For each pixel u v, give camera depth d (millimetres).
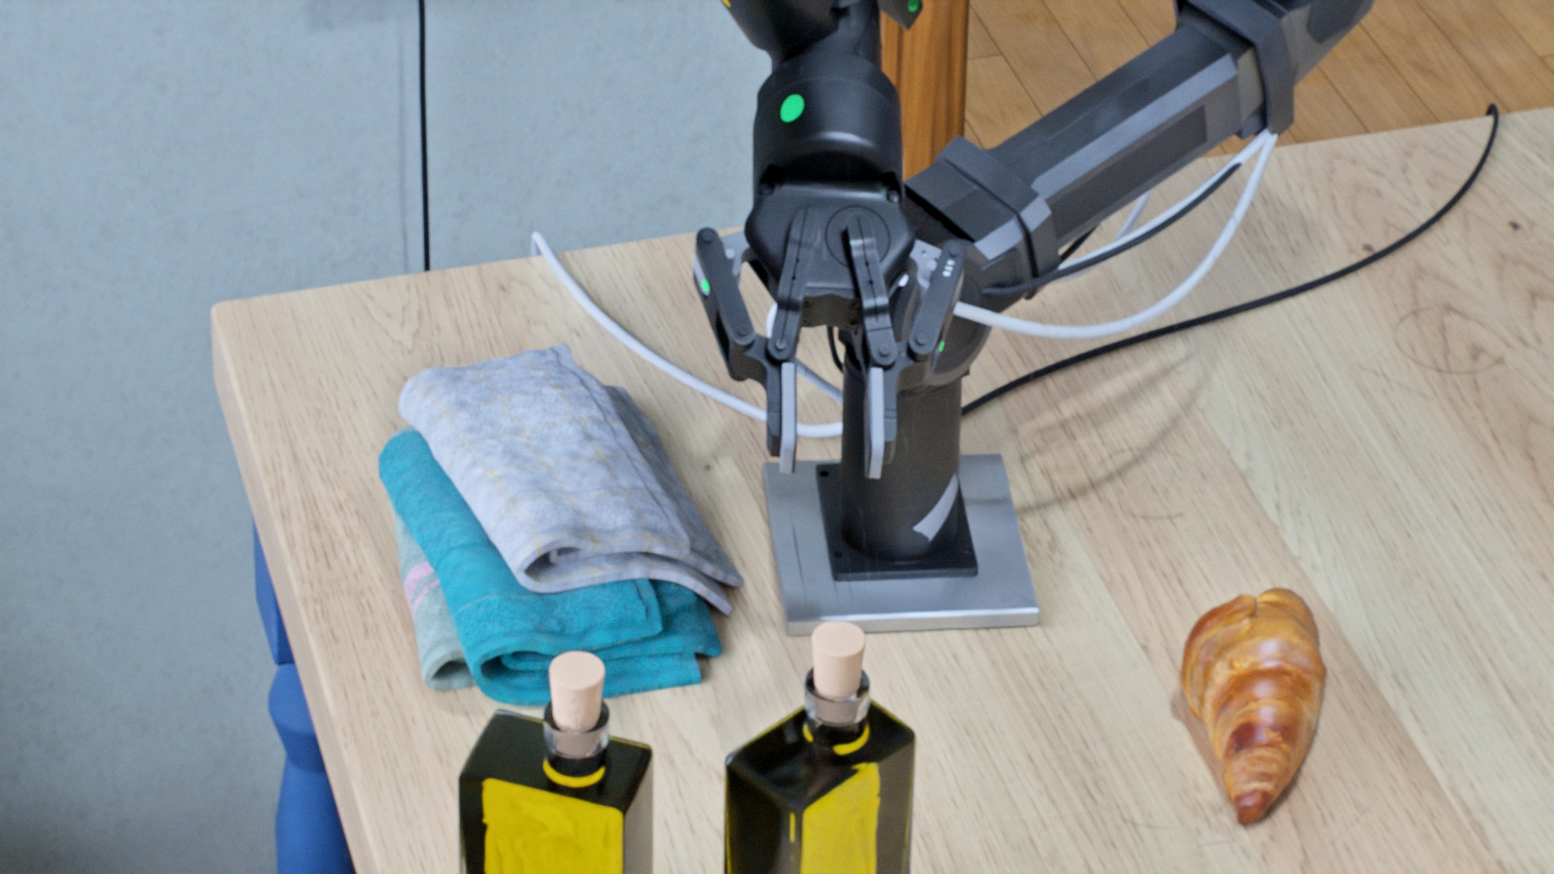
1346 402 2295
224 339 2319
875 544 2131
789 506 2180
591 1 2892
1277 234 2443
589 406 2176
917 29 2960
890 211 1952
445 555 2075
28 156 2808
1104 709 2059
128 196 2842
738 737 2033
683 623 2081
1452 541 2187
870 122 1950
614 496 2106
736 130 2967
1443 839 1982
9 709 2970
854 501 2131
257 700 3030
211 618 2992
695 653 2088
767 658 2086
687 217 2982
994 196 2102
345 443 2236
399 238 2918
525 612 2047
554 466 2123
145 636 2981
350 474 2212
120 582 2957
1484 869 1964
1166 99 2143
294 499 2191
